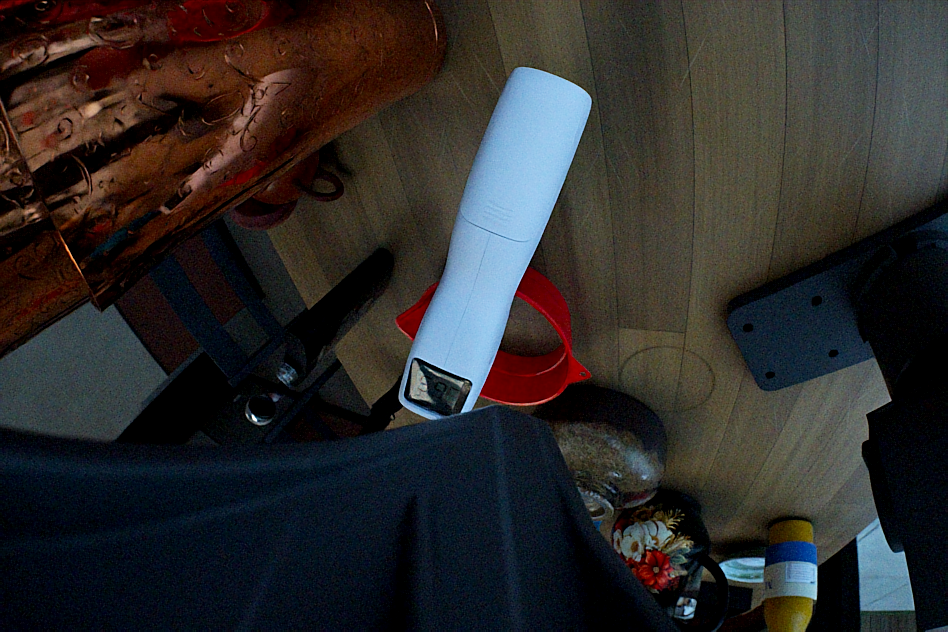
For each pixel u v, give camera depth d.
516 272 0.134
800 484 0.235
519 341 0.272
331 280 0.327
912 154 0.092
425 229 0.243
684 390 0.233
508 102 0.107
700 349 0.208
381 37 0.112
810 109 0.109
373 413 0.312
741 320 0.173
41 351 1.303
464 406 0.165
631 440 0.230
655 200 0.168
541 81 0.101
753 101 0.120
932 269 0.088
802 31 0.093
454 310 0.146
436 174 0.212
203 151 0.068
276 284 2.578
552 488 0.051
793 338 0.163
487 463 0.051
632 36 0.126
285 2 0.073
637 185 0.168
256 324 3.262
